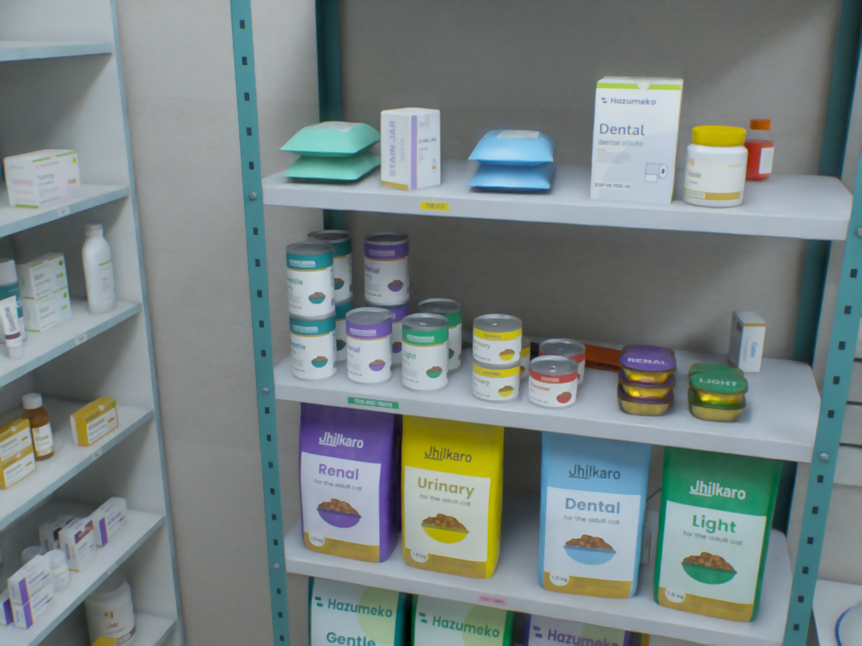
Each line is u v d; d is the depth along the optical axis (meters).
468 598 1.498
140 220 1.843
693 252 1.568
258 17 1.640
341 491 1.525
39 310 1.678
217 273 1.835
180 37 1.693
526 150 1.285
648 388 1.321
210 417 1.955
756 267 1.548
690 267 1.578
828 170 1.454
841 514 1.648
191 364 1.923
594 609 1.442
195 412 1.961
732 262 1.556
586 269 1.628
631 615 1.427
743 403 1.330
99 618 1.979
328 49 1.609
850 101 1.400
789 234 1.179
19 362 1.544
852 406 1.563
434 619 1.595
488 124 1.592
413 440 1.490
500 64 1.553
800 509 1.666
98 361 1.939
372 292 1.494
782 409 1.371
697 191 1.218
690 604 1.423
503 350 1.362
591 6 1.484
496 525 1.494
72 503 2.072
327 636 1.642
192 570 2.109
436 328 1.396
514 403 1.389
